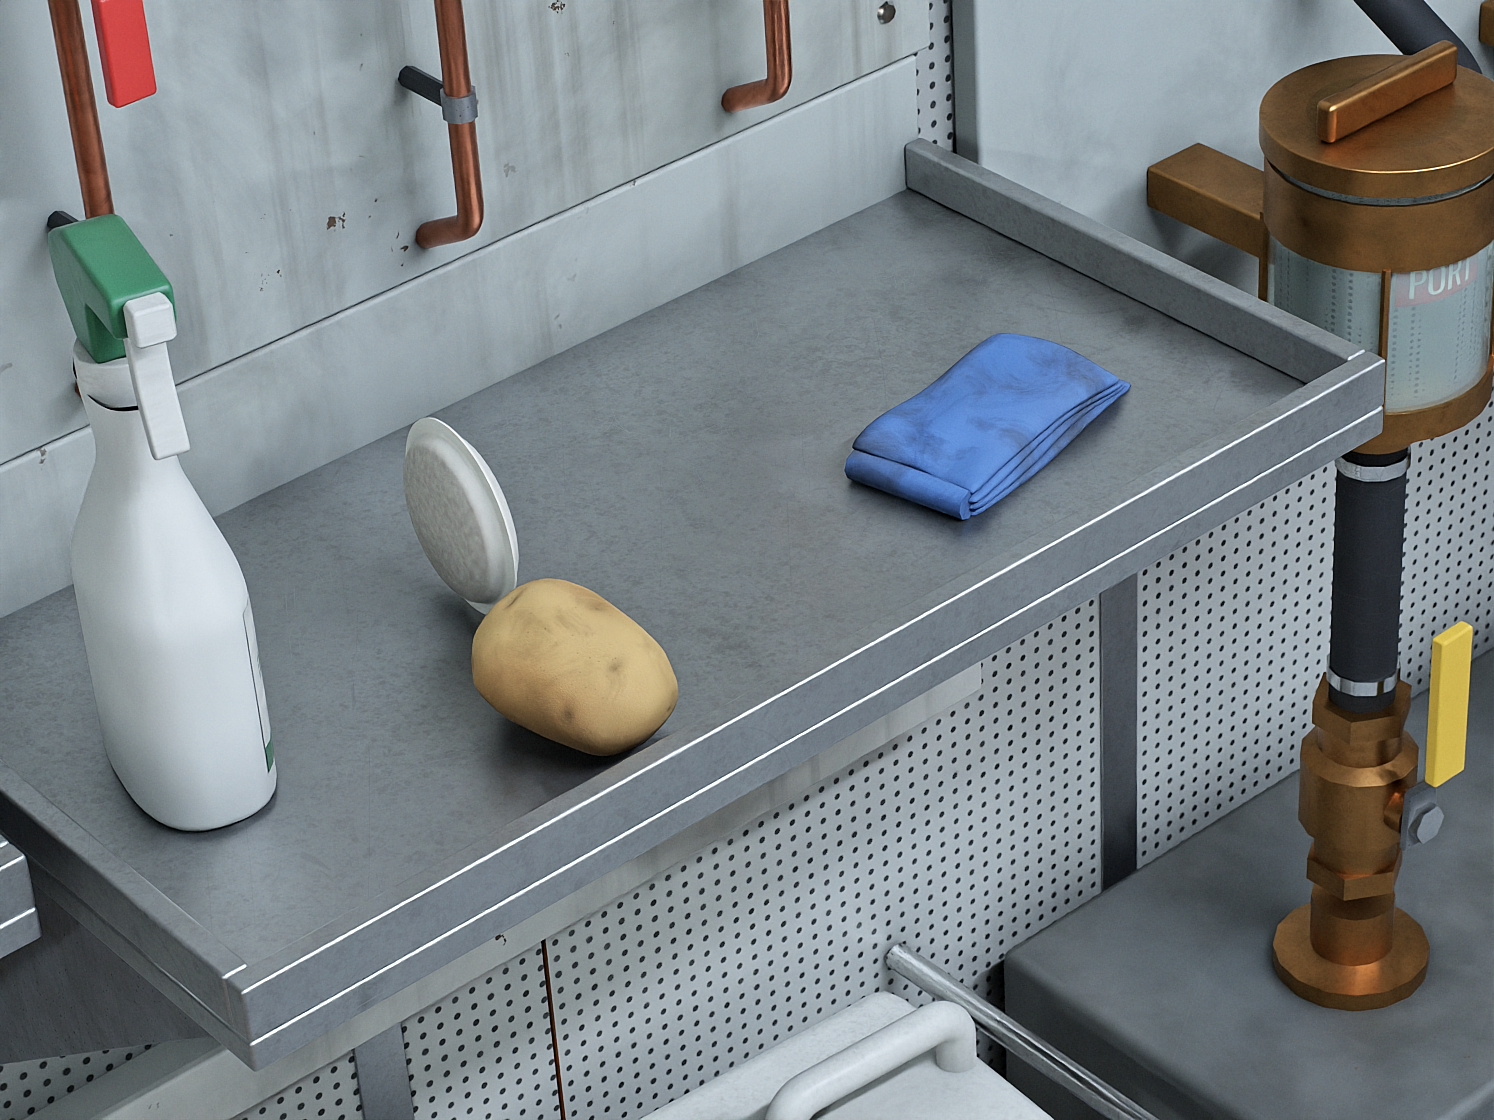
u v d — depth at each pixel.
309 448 1.712
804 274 1.839
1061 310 1.797
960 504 1.645
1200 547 2.237
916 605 1.559
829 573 1.626
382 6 1.637
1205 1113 2.132
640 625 1.602
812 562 1.633
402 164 1.681
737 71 1.794
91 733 1.560
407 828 1.495
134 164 1.584
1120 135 2.000
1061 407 1.694
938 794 2.165
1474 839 2.291
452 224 1.674
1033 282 1.820
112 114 1.566
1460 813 2.313
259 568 1.654
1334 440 1.696
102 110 1.562
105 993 1.499
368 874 1.473
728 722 1.500
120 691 1.476
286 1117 1.914
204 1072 1.796
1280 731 2.373
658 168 1.788
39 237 1.567
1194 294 1.764
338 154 1.654
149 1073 1.815
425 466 1.581
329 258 1.675
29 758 1.548
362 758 1.535
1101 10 1.949
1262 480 1.672
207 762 1.479
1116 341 1.771
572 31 1.715
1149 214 2.043
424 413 1.750
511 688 1.513
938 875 2.197
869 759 2.110
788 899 2.113
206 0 1.574
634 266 1.802
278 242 1.652
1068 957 2.222
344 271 1.684
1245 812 2.325
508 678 1.513
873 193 1.891
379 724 1.554
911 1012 2.021
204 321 1.643
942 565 1.626
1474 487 2.407
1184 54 2.008
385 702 1.566
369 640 1.604
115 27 1.446
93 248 1.390
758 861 2.082
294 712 1.564
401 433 1.739
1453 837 2.294
